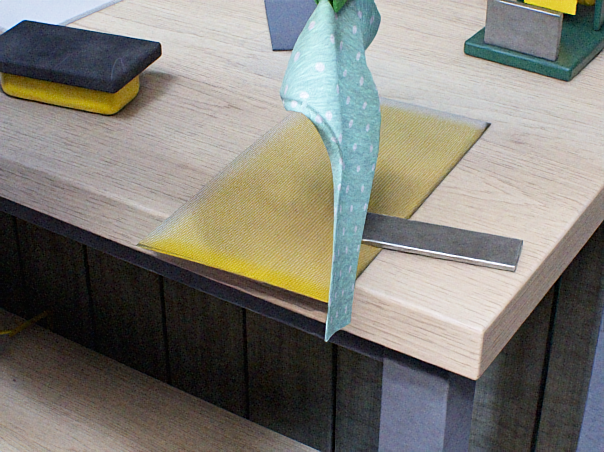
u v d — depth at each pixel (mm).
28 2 1008
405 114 845
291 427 1707
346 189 599
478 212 741
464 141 814
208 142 812
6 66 831
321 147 803
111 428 1655
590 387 1269
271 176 770
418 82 893
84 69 815
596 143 818
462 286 675
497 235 711
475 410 1502
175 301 1718
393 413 750
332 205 742
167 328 1757
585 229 764
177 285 1699
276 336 1634
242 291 792
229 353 1707
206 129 827
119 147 805
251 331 1657
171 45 945
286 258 693
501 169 786
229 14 998
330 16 529
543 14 887
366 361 1566
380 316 676
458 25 985
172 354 1779
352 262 628
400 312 666
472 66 918
